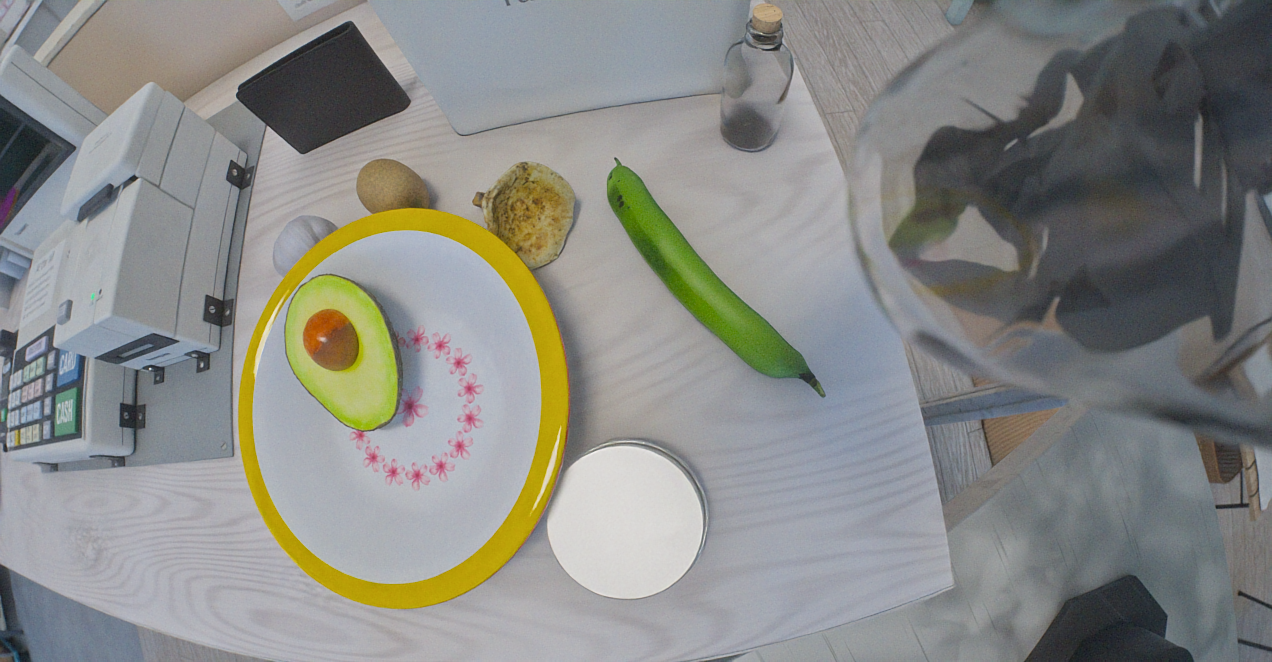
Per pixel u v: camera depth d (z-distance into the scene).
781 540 0.236
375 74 0.287
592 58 0.268
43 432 0.211
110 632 0.983
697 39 0.262
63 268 0.265
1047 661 0.244
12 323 0.341
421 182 0.281
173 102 0.239
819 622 0.222
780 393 0.257
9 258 0.310
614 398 0.262
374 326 0.236
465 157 0.313
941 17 1.482
